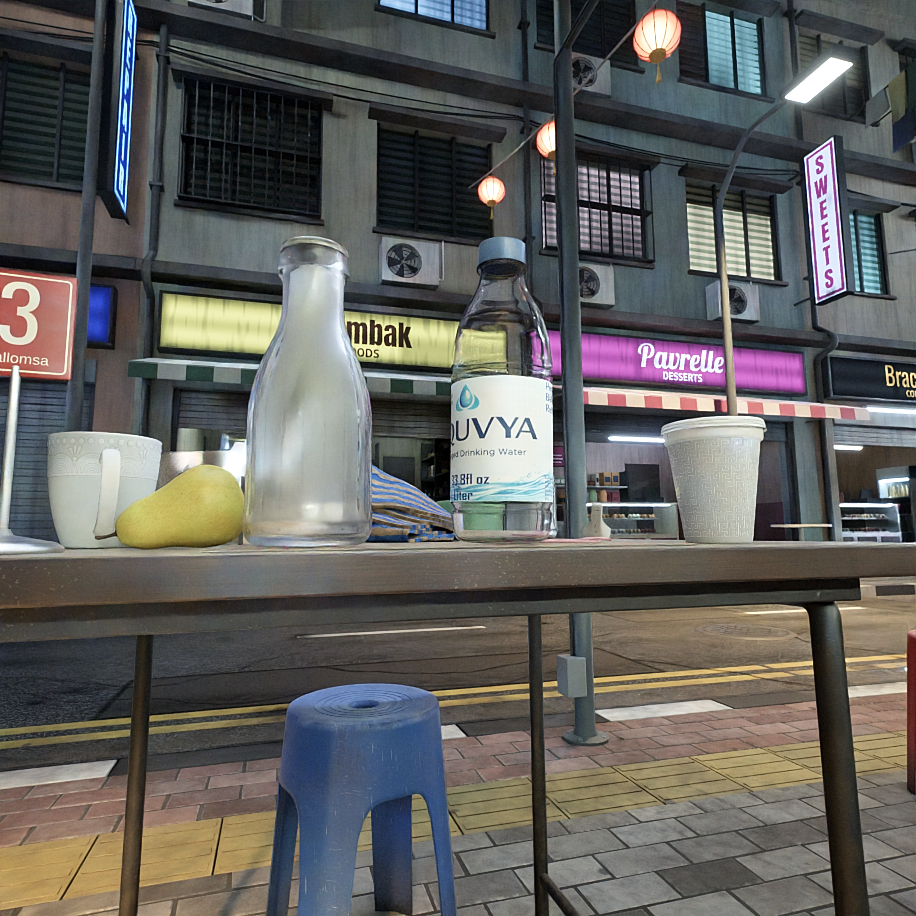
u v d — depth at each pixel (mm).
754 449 560
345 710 1092
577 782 1893
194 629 372
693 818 1647
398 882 1250
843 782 509
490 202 7083
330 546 480
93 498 536
